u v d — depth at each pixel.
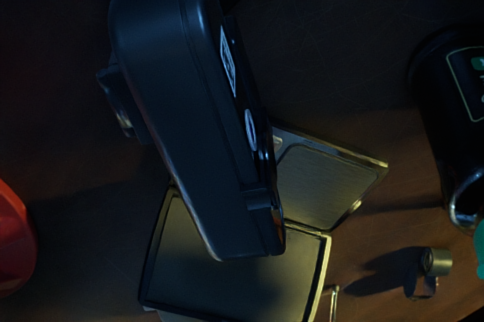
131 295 0.513
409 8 0.319
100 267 0.483
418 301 0.532
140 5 0.151
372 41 0.335
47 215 0.436
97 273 0.489
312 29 0.329
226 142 0.175
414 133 0.385
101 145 0.387
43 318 0.543
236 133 0.171
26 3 0.311
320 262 0.437
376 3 0.317
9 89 0.353
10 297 0.517
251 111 0.199
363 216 0.443
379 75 0.352
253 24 0.326
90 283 0.500
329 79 0.353
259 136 0.194
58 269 0.485
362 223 0.449
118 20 0.151
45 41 0.329
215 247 0.209
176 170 0.182
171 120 0.168
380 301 0.529
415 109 0.371
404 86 0.358
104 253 0.470
